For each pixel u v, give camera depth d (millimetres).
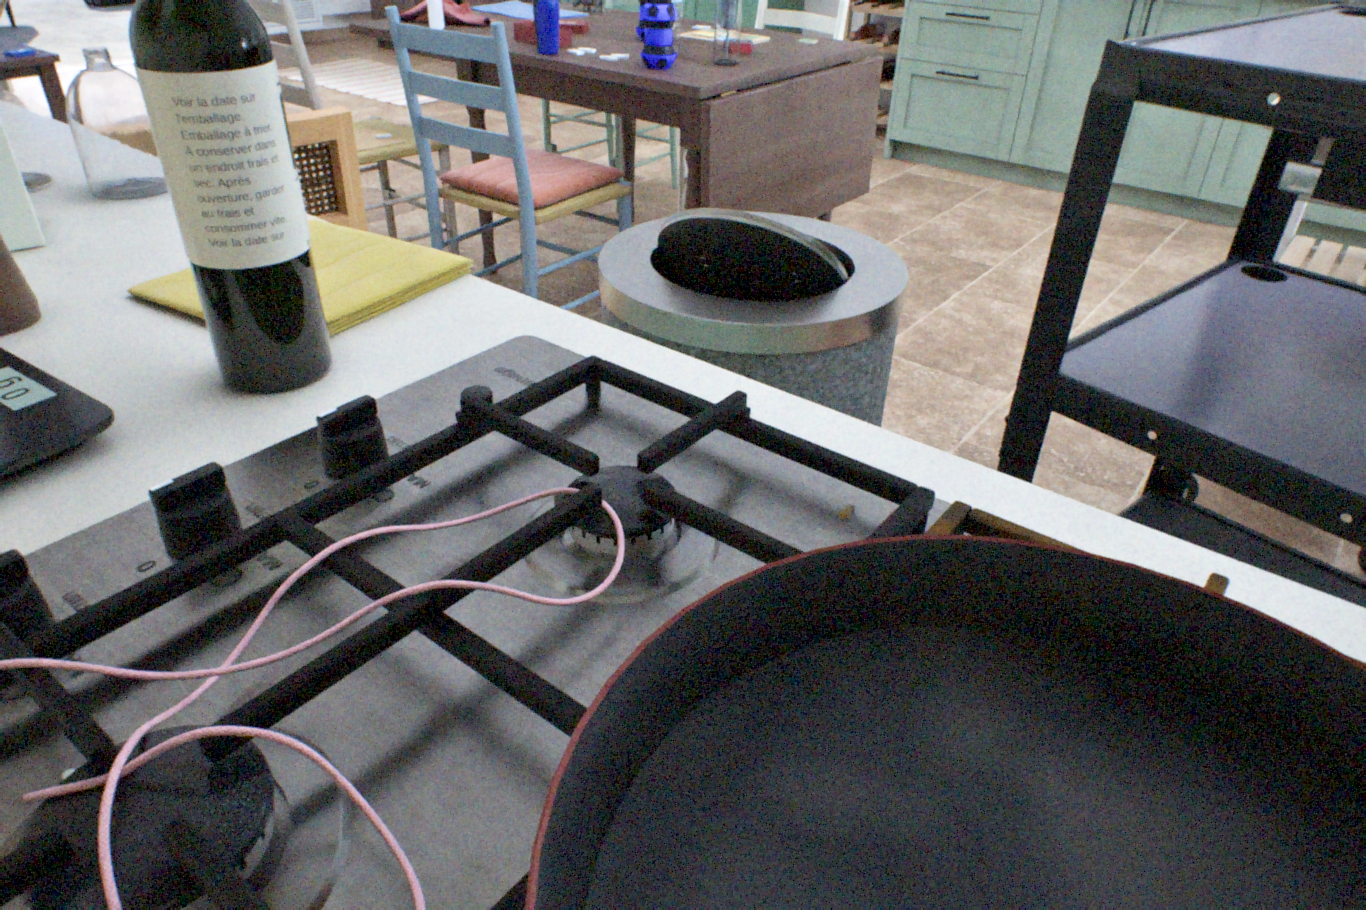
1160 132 3774
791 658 330
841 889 263
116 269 771
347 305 691
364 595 431
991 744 309
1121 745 310
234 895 263
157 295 706
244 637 385
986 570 332
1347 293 1432
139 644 401
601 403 589
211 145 513
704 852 272
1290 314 1358
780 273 1126
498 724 369
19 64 3805
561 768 243
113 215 884
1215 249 3570
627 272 1097
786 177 2631
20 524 479
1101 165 1027
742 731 310
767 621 319
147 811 300
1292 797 292
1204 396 1137
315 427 556
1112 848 277
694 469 528
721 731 307
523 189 2264
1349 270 2112
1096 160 1030
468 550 461
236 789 309
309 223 845
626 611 426
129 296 726
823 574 323
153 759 318
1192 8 3535
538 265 3252
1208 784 297
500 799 340
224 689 381
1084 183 1049
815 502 503
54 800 305
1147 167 3856
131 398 592
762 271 1136
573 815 238
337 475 509
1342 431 1074
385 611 422
